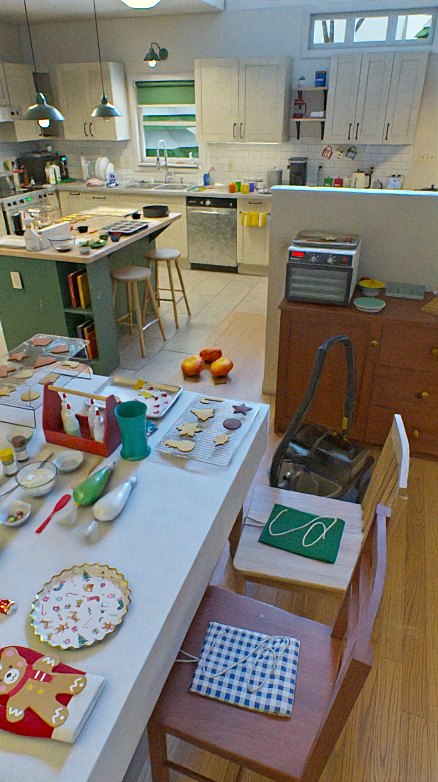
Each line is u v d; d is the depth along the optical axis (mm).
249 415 1848
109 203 5960
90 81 5610
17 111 5464
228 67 5086
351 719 1639
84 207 6103
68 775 862
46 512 1418
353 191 2680
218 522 1443
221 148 5801
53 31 5804
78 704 940
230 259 5785
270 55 5198
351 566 1618
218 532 1462
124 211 4513
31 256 3353
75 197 6081
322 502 1878
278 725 1207
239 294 5279
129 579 1215
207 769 1519
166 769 1389
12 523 1338
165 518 1393
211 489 1496
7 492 1478
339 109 4938
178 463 1605
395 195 2620
